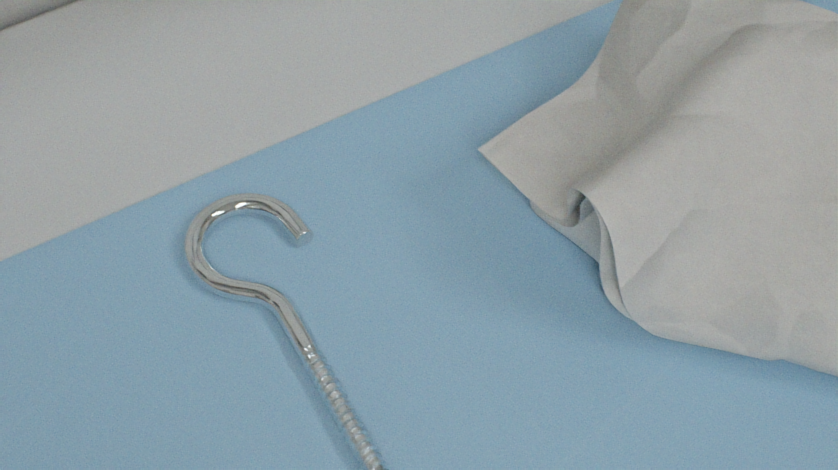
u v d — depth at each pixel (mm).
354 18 539
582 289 478
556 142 476
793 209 447
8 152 509
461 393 459
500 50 530
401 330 471
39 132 514
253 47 532
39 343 470
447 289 479
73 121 516
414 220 493
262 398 459
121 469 447
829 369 448
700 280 449
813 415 454
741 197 448
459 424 454
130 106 519
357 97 520
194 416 456
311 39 534
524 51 529
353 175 502
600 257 441
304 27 537
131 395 460
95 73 527
